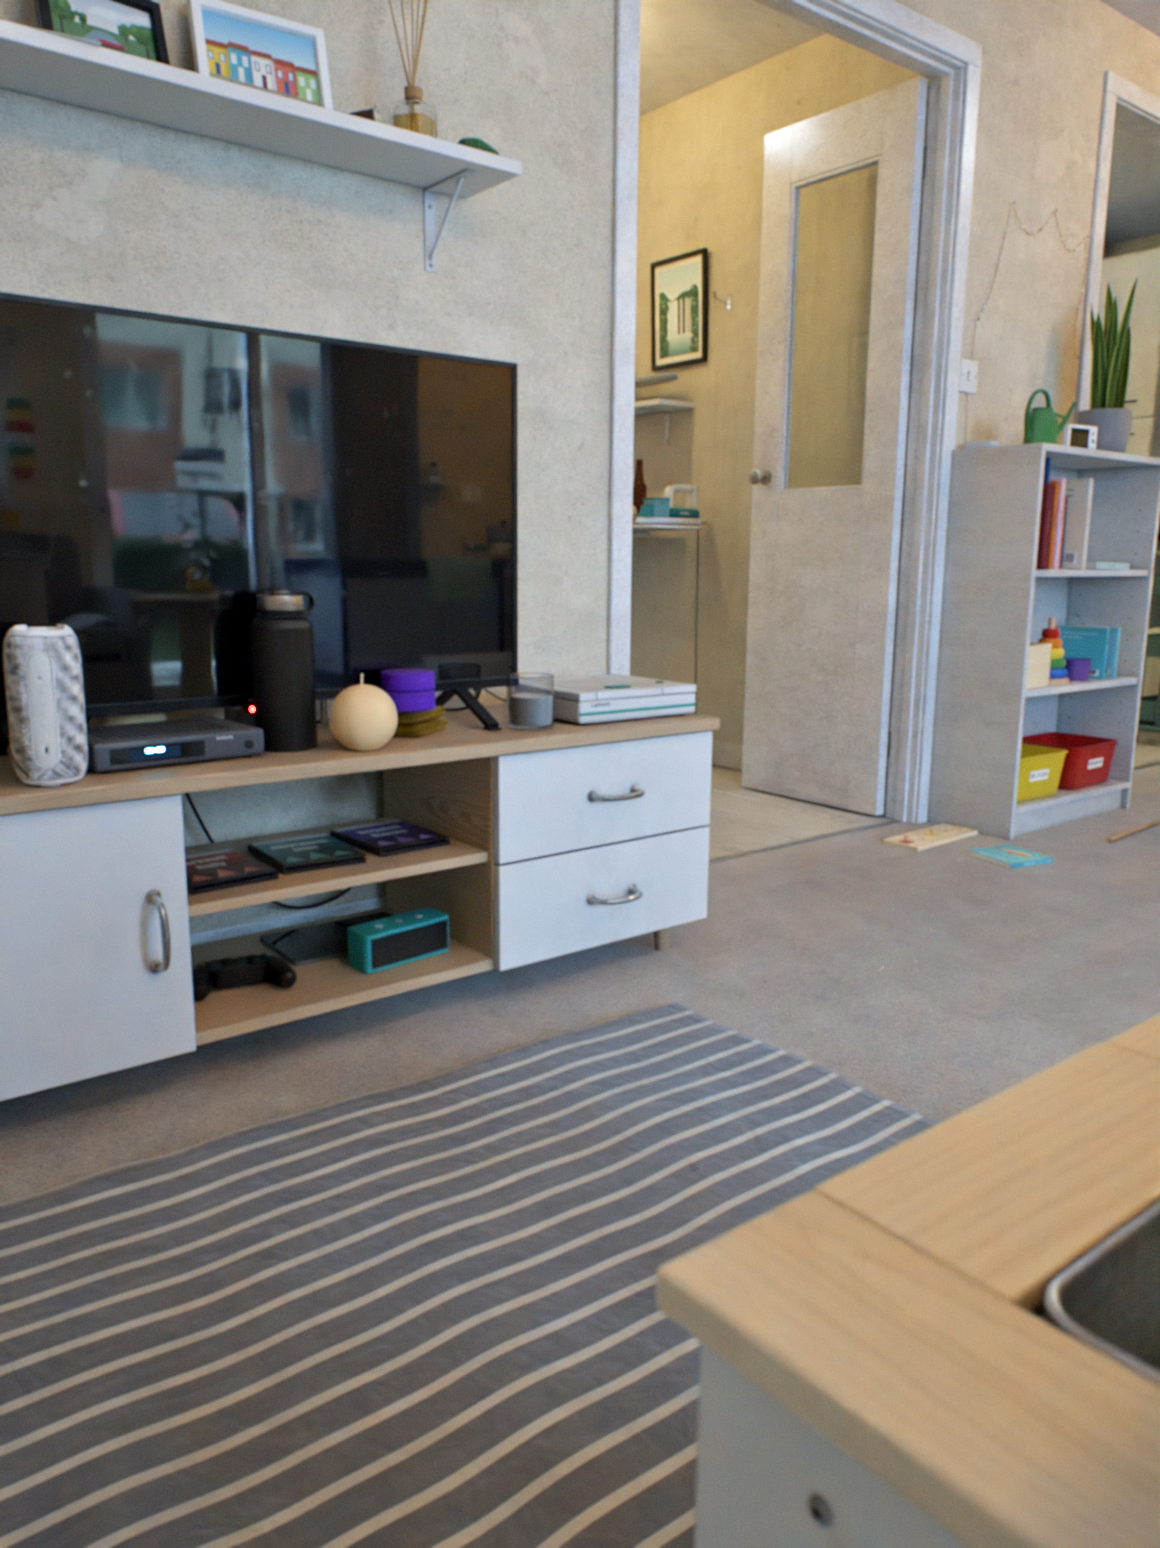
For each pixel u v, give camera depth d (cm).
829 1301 33.1
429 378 185.6
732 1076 165.0
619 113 226.0
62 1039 145.3
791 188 332.8
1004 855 289.0
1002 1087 164.0
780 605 353.4
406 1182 136.5
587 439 235.1
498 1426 98.0
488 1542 86.7
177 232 179.1
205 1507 89.6
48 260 168.5
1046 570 301.4
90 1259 121.0
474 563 196.4
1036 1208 38.0
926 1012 191.0
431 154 186.1
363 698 166.2
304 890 166.7
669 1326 111.1
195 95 163.1
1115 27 330.8
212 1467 93.6
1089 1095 46.1
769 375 346.8
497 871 185.3
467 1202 132.4
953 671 317.7
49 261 168.6
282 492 173.1
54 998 143.9
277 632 164.2
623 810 199.7
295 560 176.1
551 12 214.6
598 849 197.4
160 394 159.9
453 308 211.3
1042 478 292.4
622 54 224.3
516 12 210.1
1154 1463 27.3
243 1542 86.4
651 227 413.7
